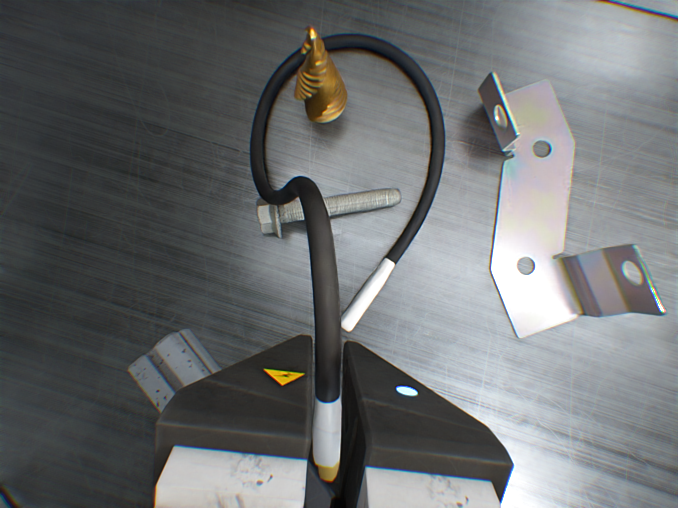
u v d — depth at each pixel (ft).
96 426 0.897
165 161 0.935
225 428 0.251
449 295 0.903
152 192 0.930
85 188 0.934
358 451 0.283
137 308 0.913
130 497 0.886
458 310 0.900
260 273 0.914
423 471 0.260
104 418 0.898
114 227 0.927
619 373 0.885
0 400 0.905
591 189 0.913
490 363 0.891
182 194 0.929
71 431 0.898
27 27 0.962
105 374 0.905
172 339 0.810
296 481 0.241
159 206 0.928
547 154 0.920
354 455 0.311
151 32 0.956
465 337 0.896
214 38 0.953
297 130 0.934
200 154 0.935
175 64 0.950
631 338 0.890
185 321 0.909
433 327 0.899
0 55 0.959
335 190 0.923
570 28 0.939
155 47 0.954
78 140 0.942
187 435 0.249
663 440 0.874
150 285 0.916
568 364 0.888
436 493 0.248
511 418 0.883
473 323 0.898
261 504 0.231
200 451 0.250
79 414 0.900
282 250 0.916
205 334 0.907
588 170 0.916
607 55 0.933
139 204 0.929
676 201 0.908
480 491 0.255
